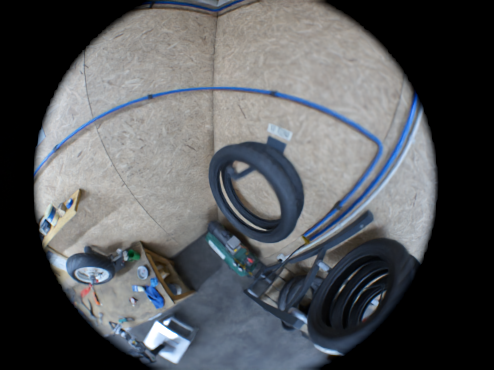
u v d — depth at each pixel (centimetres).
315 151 39.2
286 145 47.9
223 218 158.8
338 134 29.1
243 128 60.6
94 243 38.5
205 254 152.0
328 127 30.8
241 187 90.1
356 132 23.5
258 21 17.2
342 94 20.6
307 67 23.1
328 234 47.3
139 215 68.1
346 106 21.9
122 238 61.0
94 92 14.6
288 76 30.0
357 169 28.2
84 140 21.3
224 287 119.7
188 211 111.6
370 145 20.9
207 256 150.2
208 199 126.8
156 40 18.3
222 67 45.3
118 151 39.7
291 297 49.9
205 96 59.4
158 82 35.7
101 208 40.9
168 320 63.8
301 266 80.1
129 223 62.9
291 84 31.4
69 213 15.2
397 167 13.3
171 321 69.0
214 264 142.7
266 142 54.3
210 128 77.9
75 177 22.0
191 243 155.7
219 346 50.8
